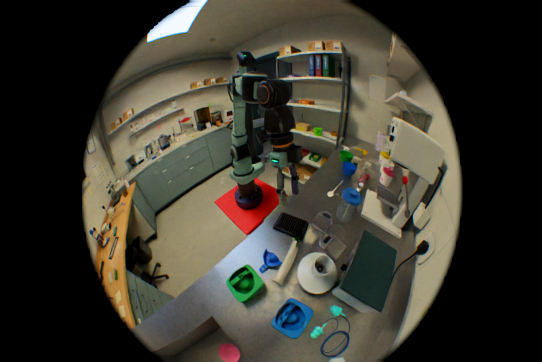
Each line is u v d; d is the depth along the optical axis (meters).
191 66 1.483
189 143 1.834
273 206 0.705
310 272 0.315
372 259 0.255
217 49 1.508
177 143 1.684
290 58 1.133
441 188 0.139
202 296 0.293
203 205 1.912
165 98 1.337
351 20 0.387
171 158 1.666
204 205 1.911
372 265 0.242
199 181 2.338
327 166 0.824
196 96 1.943
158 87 1.215
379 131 1.077
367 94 0.953
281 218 0.514
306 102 1.351
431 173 0.174
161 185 1.658
